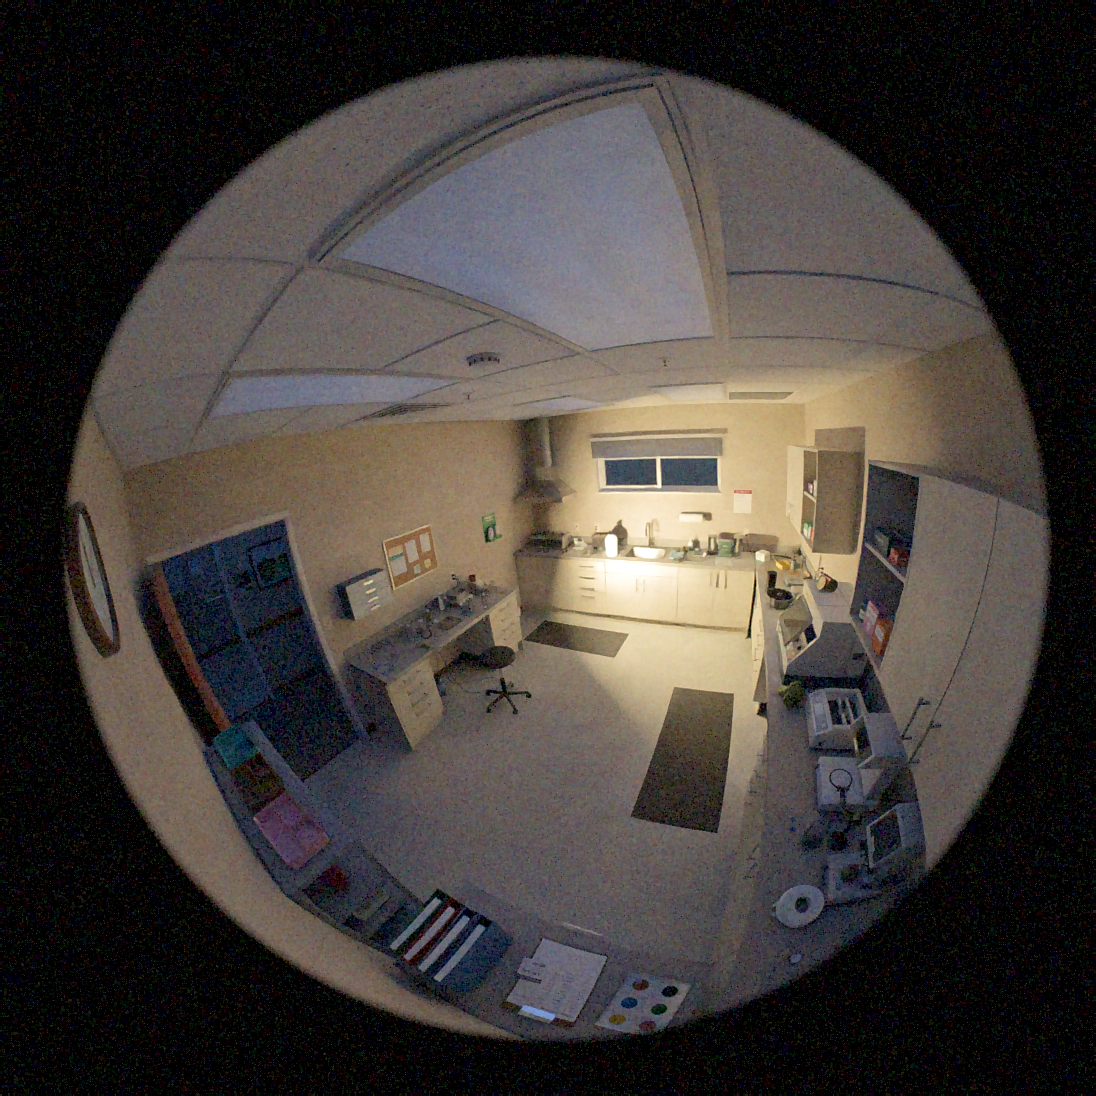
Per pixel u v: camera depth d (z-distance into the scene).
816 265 0.457
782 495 3.584
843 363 1.219
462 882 1.459
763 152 0.193
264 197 0.173
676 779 2.118
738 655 3.452
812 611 1.724
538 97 0.153
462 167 0.258
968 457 0.622
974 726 0.298
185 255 0.173
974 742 0.278
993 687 0.273
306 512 2.247
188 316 0.314
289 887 0.426
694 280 0.641
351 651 2.621
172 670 1.017
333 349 0.809
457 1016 0.289
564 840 1.765
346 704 2.550
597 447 4.435
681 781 2.092
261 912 0.212
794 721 1.429
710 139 0.197
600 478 4.675
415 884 1.405
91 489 0.329
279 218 0.230
